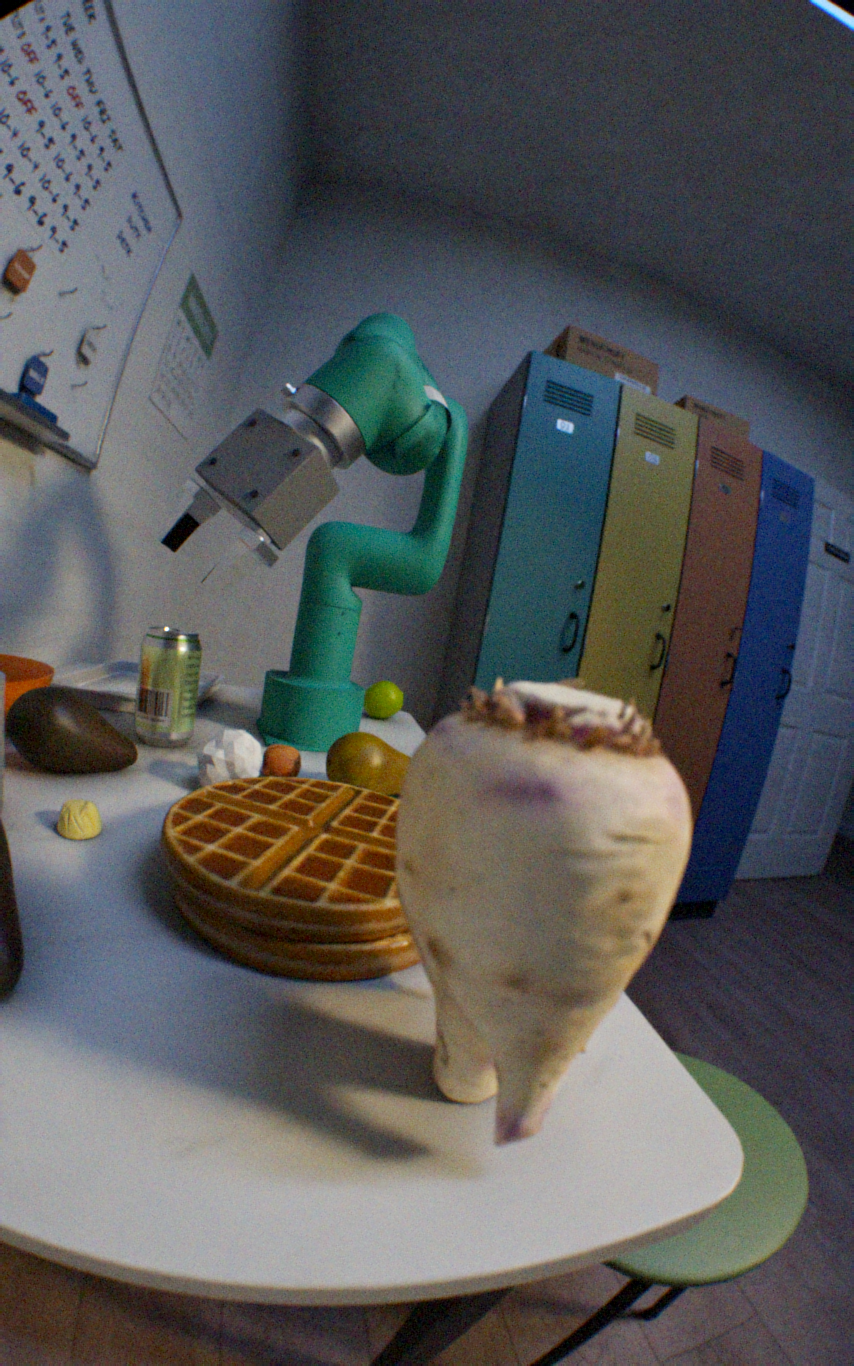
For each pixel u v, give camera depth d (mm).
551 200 1334
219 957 195
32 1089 98
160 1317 255
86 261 485
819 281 1250
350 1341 295
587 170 1137
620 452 1294
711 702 1476
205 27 314
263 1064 143
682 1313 313
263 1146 109
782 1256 368
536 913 95
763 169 855
